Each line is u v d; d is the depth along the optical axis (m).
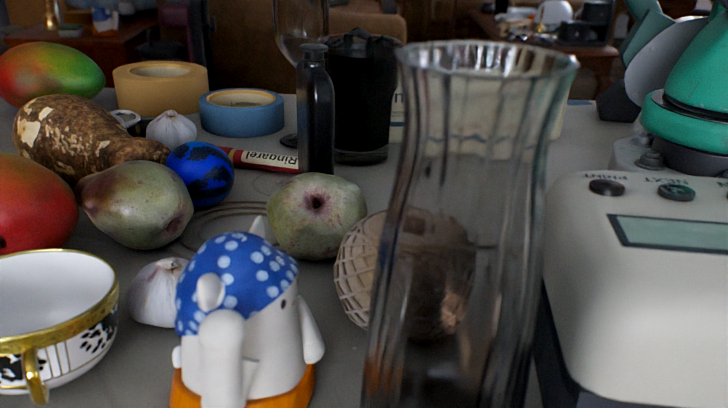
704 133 0.517
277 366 0.317
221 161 0.546
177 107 0.809
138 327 0.407
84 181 0.479
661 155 0.573
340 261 0.392
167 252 0.495
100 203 0.453
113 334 0.358
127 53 2.323
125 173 0.459
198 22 1.917
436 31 4.534
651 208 0.334
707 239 0.302
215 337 0.265
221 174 0.544
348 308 0.401
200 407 0.308
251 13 2.261
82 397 0.349
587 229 0.319
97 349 0.344
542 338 0.361
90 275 0.387
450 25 4.207
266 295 0.298
